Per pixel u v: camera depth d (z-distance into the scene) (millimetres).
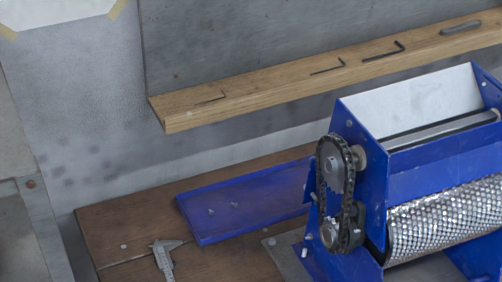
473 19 1274
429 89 968
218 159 1376
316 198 1083
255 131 1351
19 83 1037
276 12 1093
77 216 1289
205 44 1086
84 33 1012
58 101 1094
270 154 1406
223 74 1154
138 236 1251
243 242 1239
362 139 898
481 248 1099
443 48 1195
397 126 952
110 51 1056
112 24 1019
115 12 1003
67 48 1021
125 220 1280
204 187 1311
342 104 922
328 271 1153
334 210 1051
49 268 888
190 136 1286
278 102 1132
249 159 1417
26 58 1007
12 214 1048
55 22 978
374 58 1188
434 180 920
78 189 1280
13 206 1060
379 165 876
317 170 958
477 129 887
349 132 926
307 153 1407
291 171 1368
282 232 1255
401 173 898
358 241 979
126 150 1246
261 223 1248
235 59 1137
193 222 1273
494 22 1265
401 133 957
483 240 1088
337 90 1352
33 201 773
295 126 1390
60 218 1327
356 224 967
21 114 1086
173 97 1125
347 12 1156
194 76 1131
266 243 1226
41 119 1109
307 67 1179
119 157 1254
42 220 805
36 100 1075
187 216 1252
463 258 1155
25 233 1020
